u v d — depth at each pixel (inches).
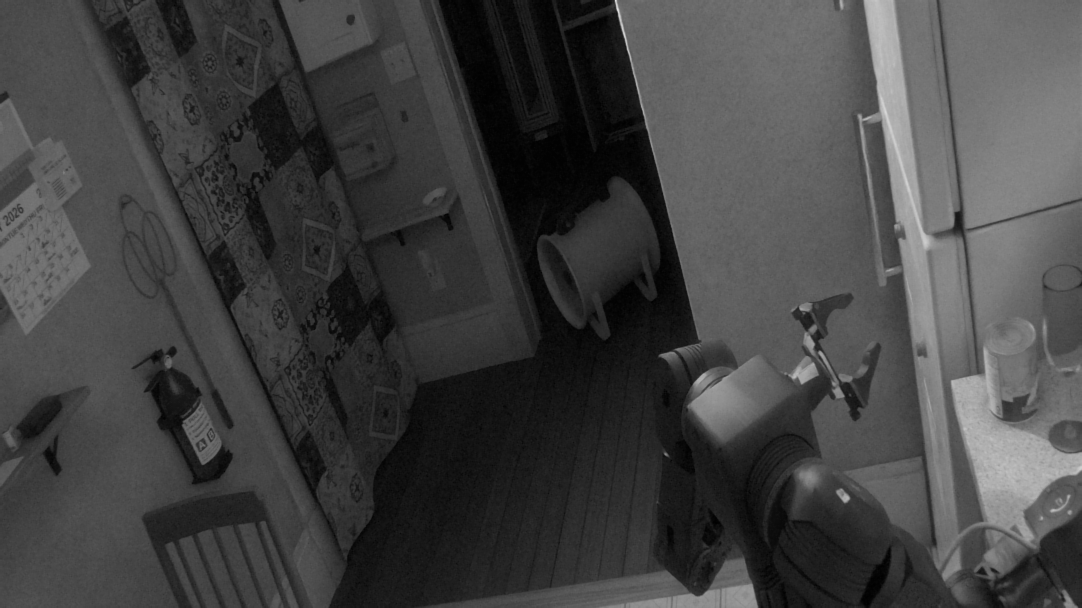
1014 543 36.63
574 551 112.42
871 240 75.58
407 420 146.50
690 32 75.29
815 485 34.57
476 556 119.00
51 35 92.68
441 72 132.69
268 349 116.74
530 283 170.31
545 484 124.51
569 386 139.88
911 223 59.42
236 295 112.79
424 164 140.78
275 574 84.58
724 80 76.40
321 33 129.74
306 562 119.85
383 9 131.24
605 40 203.94
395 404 143.84
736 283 84.35
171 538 85.92
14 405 81.82
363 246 144.19
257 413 115.21
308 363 123.06
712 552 48.63
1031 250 51.29
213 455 101.01
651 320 144.44
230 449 110.22
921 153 50.38
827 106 75.35
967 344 55.13
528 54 199.37
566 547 113.53
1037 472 46.78
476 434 140.24
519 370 149.10
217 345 111.01
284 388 119.04
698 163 80.12
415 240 147.11
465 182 139.66
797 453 37.23
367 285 144.73
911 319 74.89
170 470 99.90
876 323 82.90
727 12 73.90
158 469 98.18
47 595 81.86
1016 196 50.16
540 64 187.56
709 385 42.85
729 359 45.04
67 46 94.63
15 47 87.95
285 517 118.39
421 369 157.21
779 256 82.21
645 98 78.64
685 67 76.67
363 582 124.12
